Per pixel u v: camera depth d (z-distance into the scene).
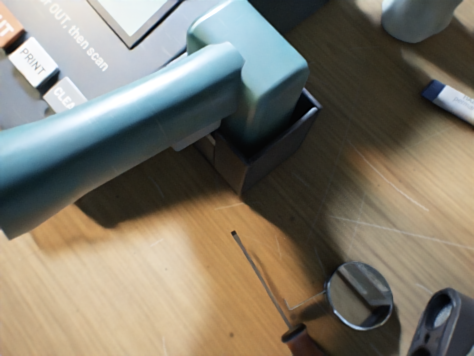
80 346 0.249
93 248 0.268
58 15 0.262
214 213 0.281
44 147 0.145
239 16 0.201
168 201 0.282
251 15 0.202
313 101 0.234
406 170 0.302
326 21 0.344
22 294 0.257
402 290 0.272
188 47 0.210
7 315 0.253
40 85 0.257
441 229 0.288
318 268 0.273
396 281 0.274
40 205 0.146
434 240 0.285
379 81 0.327
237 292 0.264
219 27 0.199
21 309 0.254
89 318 0.254
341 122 0.312
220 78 0.186
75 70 0.255
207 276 0.267
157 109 0.169
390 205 0.292
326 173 0.297
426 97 0.318
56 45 0.259
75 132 0.152
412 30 0.326
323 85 0.323
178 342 0.253
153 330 0.254
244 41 0.197
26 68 0.256
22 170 0.139
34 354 0.247
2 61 0.264
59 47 0.259
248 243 0.276
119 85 0.248
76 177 0.153
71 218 0.274
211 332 0.256
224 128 0.240
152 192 0.284
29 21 0.265
